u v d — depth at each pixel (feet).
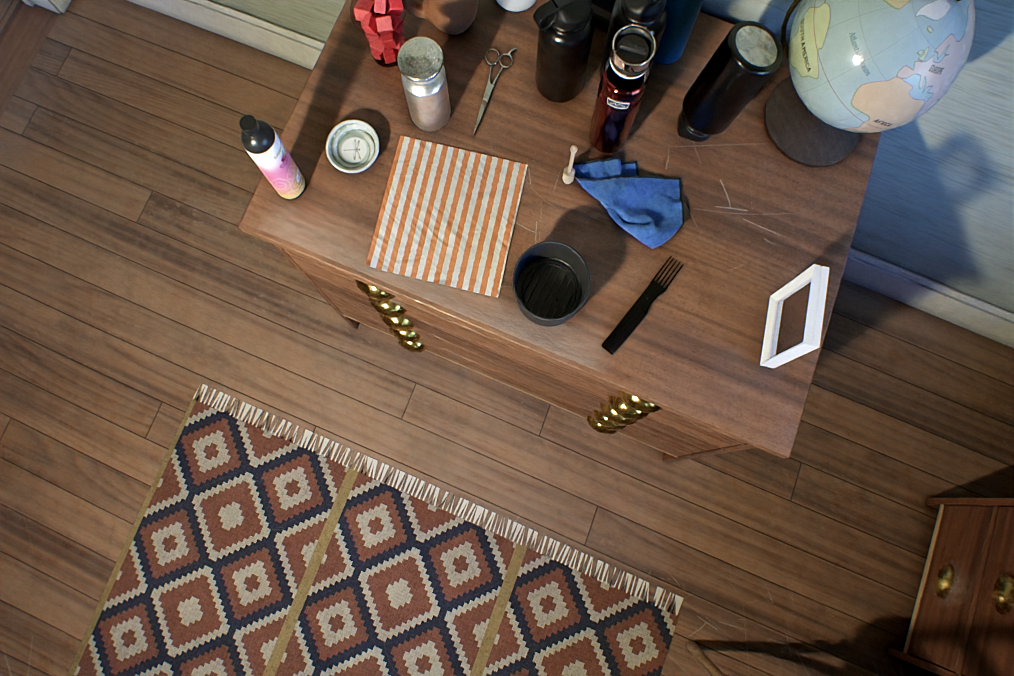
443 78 3.632
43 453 6.251
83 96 6.984
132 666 5.859
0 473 6.218
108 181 6.787
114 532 6.103
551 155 3.946
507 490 6.135
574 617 5.902
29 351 6.448
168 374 6.387
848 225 3.838
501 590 5.953
